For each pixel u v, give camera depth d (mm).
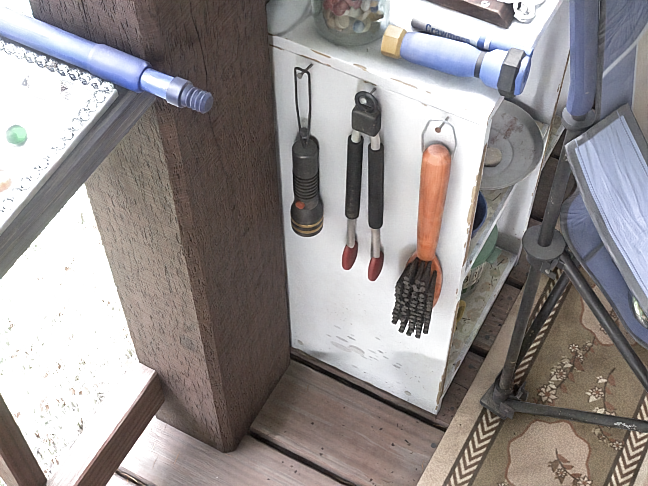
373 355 1571
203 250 1174
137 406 1450
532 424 1600
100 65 901
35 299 2758
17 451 1273
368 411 1621
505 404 1572
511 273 1765
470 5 1141
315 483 1554
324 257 1431
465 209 1200
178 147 1020
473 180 1155
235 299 1329
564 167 1153
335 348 1615
